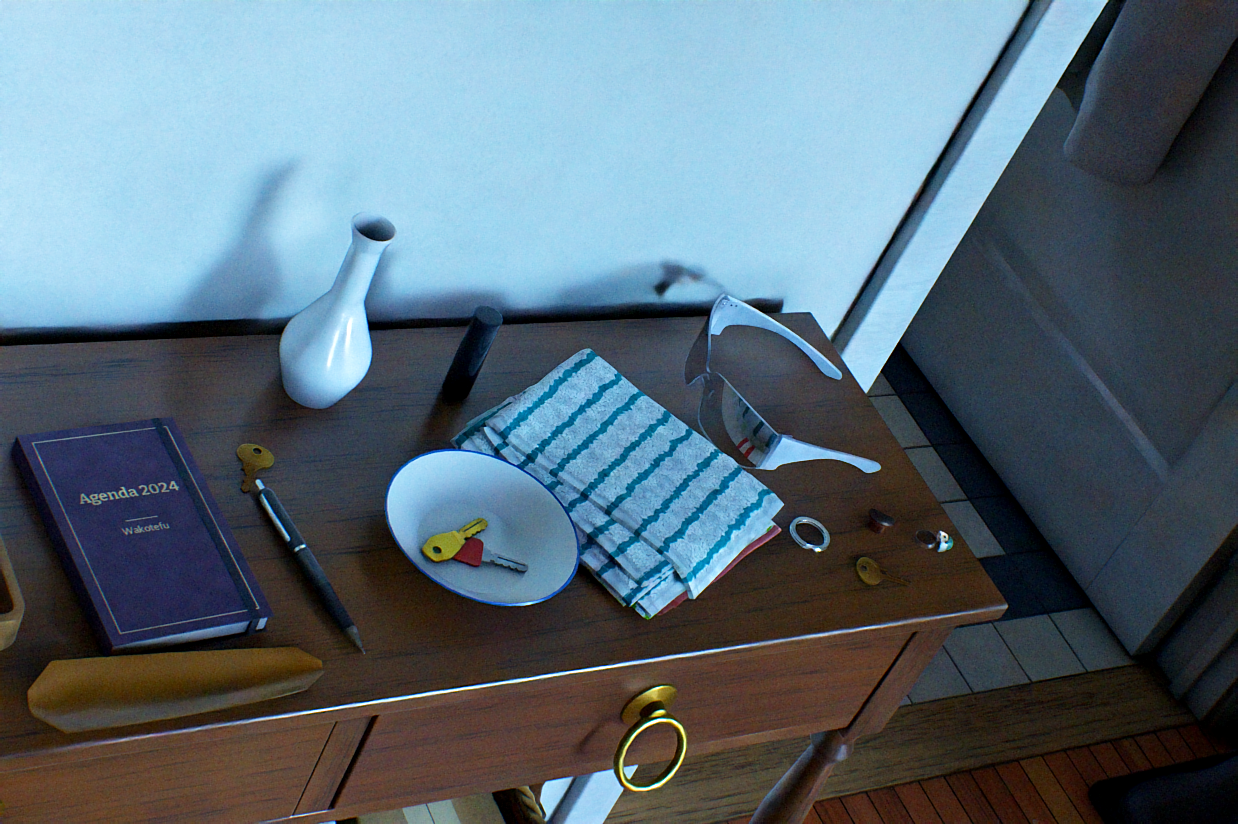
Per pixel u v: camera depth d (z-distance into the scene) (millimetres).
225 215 1389
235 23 1280
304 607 1296
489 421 1438
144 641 1219
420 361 1498
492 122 1436
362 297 1380
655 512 1439
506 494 1413
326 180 1407
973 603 1537
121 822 1268
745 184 1602
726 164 1575
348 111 1371
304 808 1354
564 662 1345
